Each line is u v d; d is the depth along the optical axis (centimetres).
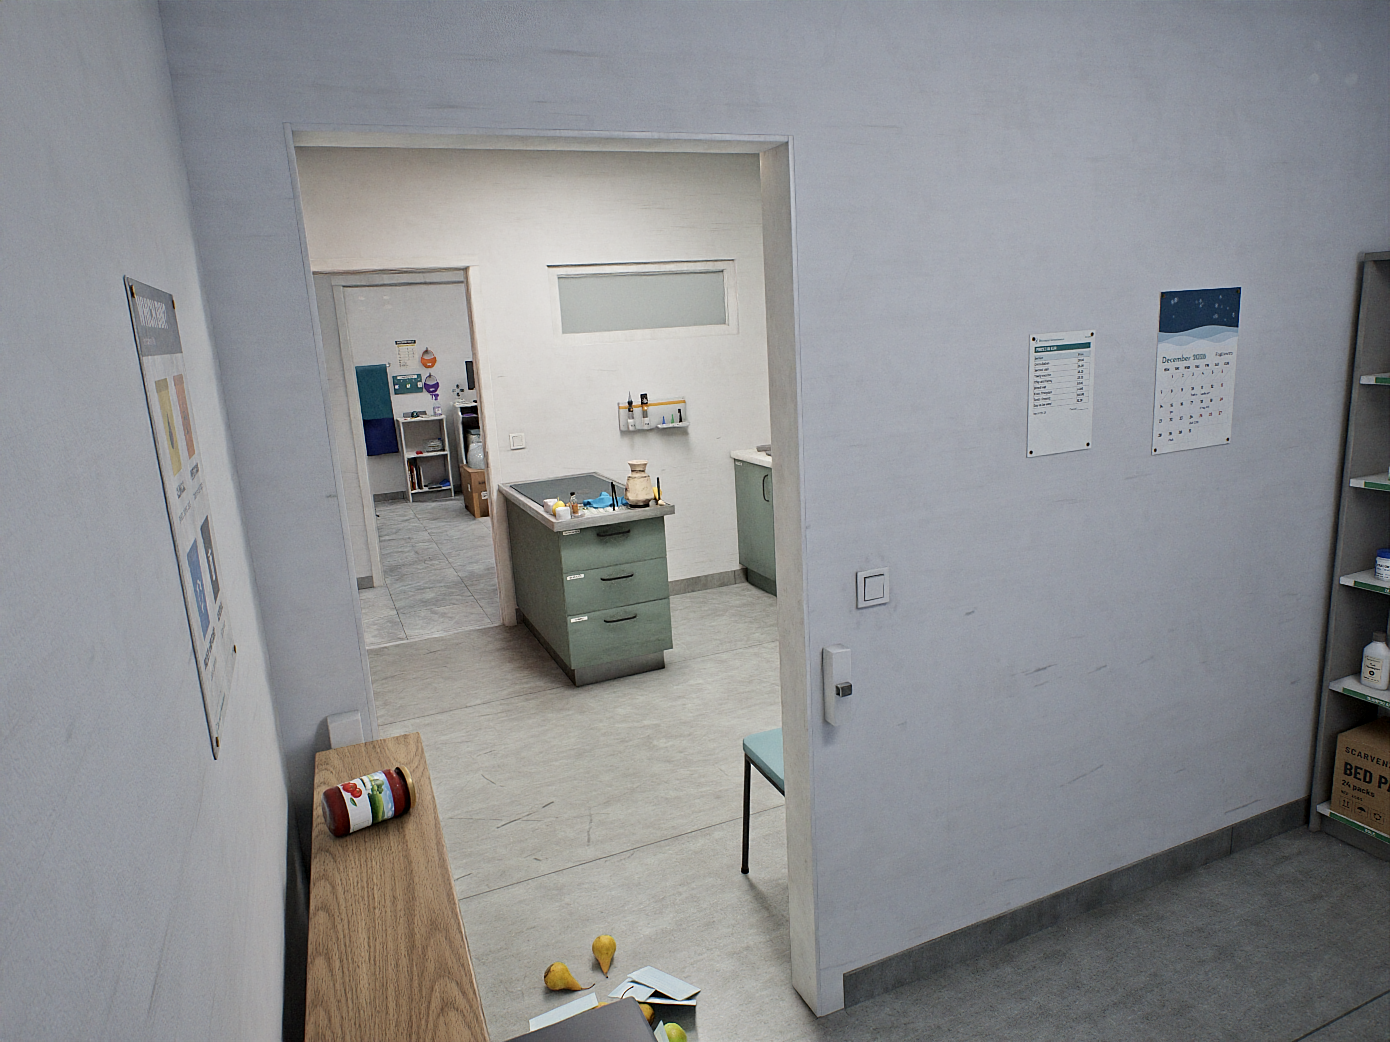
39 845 34.9
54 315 49.0
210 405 124.8
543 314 518.8
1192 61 220.7
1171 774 265.6
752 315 571.0
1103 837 258.5
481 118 158.6
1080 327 221.5
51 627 40.4
